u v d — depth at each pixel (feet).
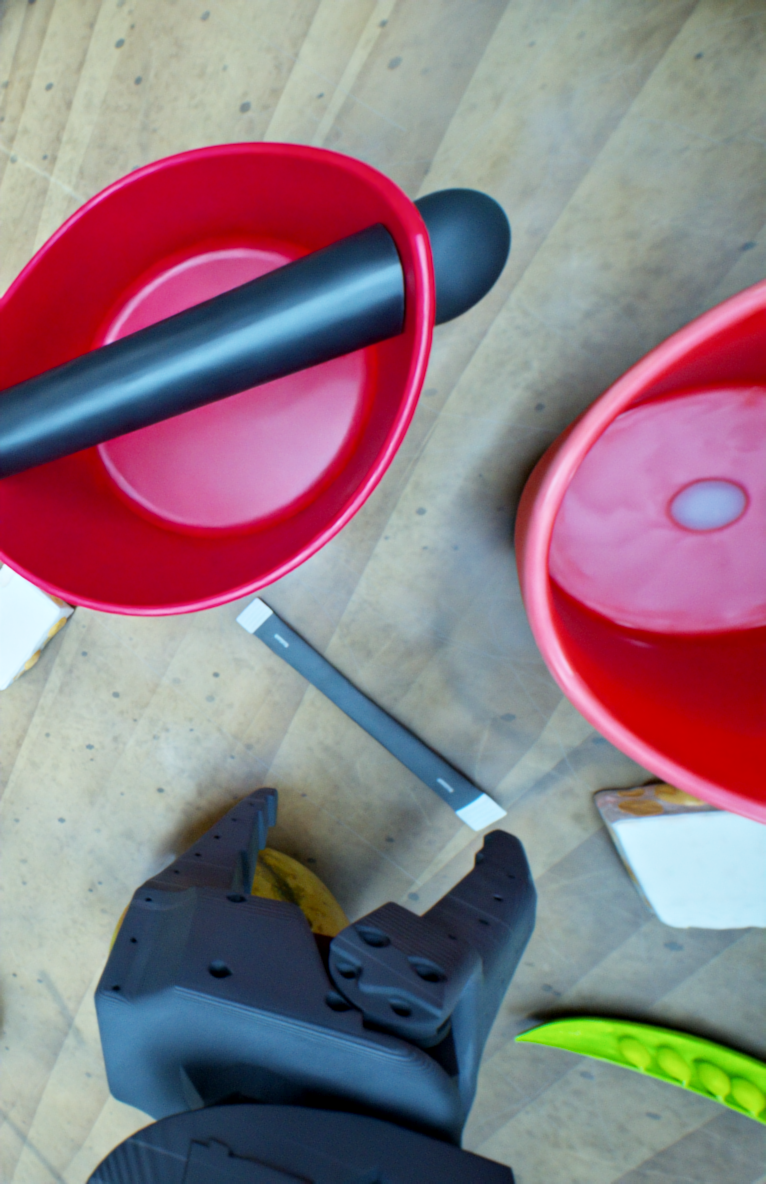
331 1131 0.353
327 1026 0.377
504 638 0.725
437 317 0.450
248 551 0.653
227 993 0.405
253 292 0.484
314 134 0.713
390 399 0.504
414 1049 0.362
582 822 0.728
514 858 0.540
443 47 0.655
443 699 0.764
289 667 0.837
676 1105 0.747
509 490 0.697
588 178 0.626
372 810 0.825
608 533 0.647
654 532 0.631
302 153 0.496
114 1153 0.366
